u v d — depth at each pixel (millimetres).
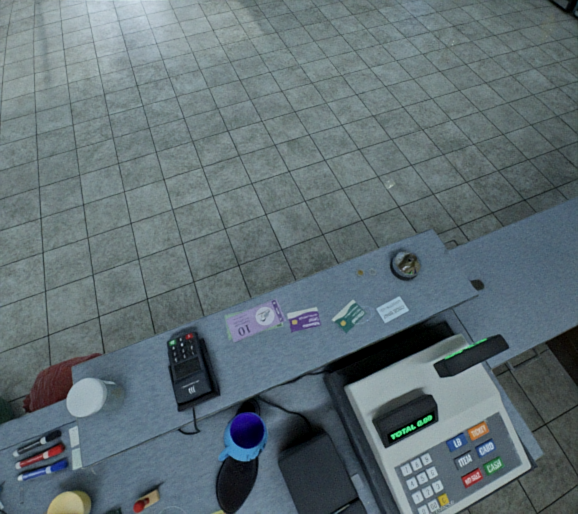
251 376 764
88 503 747
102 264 2092
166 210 2285
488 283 1047
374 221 2236
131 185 2391
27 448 819
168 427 714
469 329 978
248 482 767
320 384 907
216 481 793
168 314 1938
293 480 693
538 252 1099
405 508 659
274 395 894
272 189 2365
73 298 1985
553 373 1771
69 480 802
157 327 1901
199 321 825
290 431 853
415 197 2330
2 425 858
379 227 2213
